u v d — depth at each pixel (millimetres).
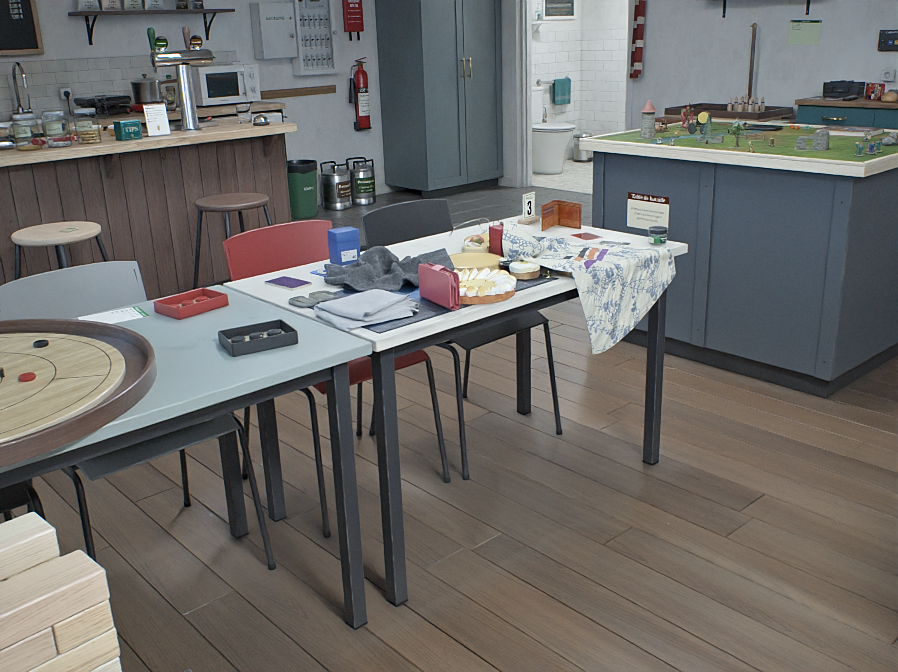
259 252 2842
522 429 3242
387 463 2141
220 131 4291
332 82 7343
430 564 2449
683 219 3652
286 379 1841
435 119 7391
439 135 7458
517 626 2185
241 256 2791
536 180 8314
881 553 2426
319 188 7485
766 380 3587
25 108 5824
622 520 2630
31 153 3717
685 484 2820
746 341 3569
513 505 2733
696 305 3696
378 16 7439
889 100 5020
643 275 2591
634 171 3776
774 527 2566
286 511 2745
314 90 7232
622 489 2804
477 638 2148
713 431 3172
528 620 2205
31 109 5767
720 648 2084
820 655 2049
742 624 2163
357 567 2149
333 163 7524
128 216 4176
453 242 2849
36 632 876
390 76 7510
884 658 2033
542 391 3567
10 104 5759
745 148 3498
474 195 7695
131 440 1694
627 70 6804
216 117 6134
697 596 2274
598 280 2461
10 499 1966
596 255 2599
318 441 2538
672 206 3676
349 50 7384
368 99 7477
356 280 2361
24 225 3873
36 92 5847
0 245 3825
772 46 5918
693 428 3200
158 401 1694
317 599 2316
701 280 3648
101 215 4086
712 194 3515
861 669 2001
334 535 2606
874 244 3328
